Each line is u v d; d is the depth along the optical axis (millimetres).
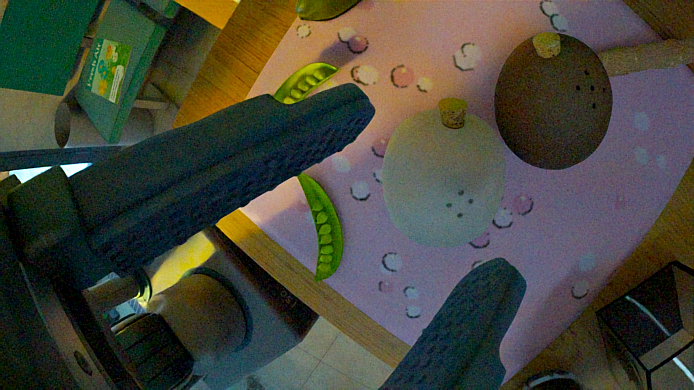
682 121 140
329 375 1287
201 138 51
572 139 119
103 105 875
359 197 204
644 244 158
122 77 827
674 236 150
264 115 59
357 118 77
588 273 172
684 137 141
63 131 996
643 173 154
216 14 655
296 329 425
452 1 173
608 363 171
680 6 126
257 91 214
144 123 1298
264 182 65
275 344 428
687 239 147
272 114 60
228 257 432
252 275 440
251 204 227
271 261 229
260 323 429
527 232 180
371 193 202
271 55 208
